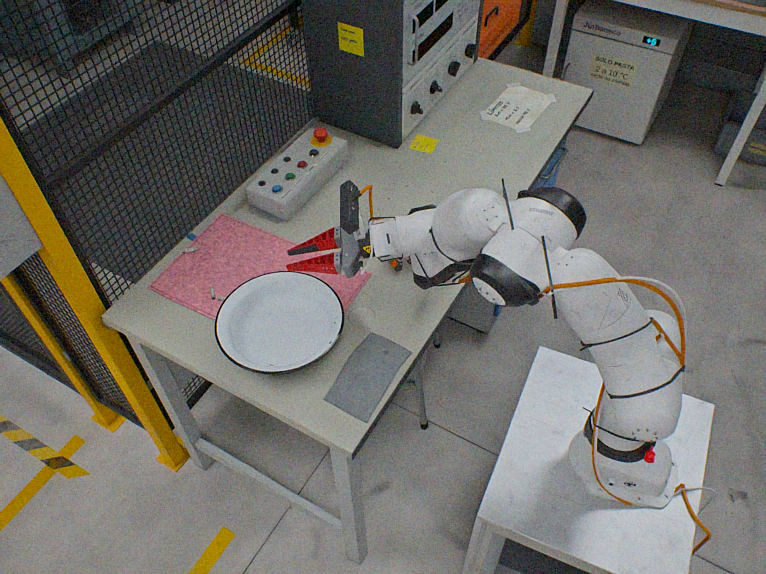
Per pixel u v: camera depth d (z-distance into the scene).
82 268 1.451
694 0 2.479
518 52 3.685
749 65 3.241
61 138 3.261
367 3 1.607
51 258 1.369
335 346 1.461
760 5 2.410
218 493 2.088
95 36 3.632
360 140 1.924
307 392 1.388
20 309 1.806
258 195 1.700
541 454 1.431
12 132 1.193
